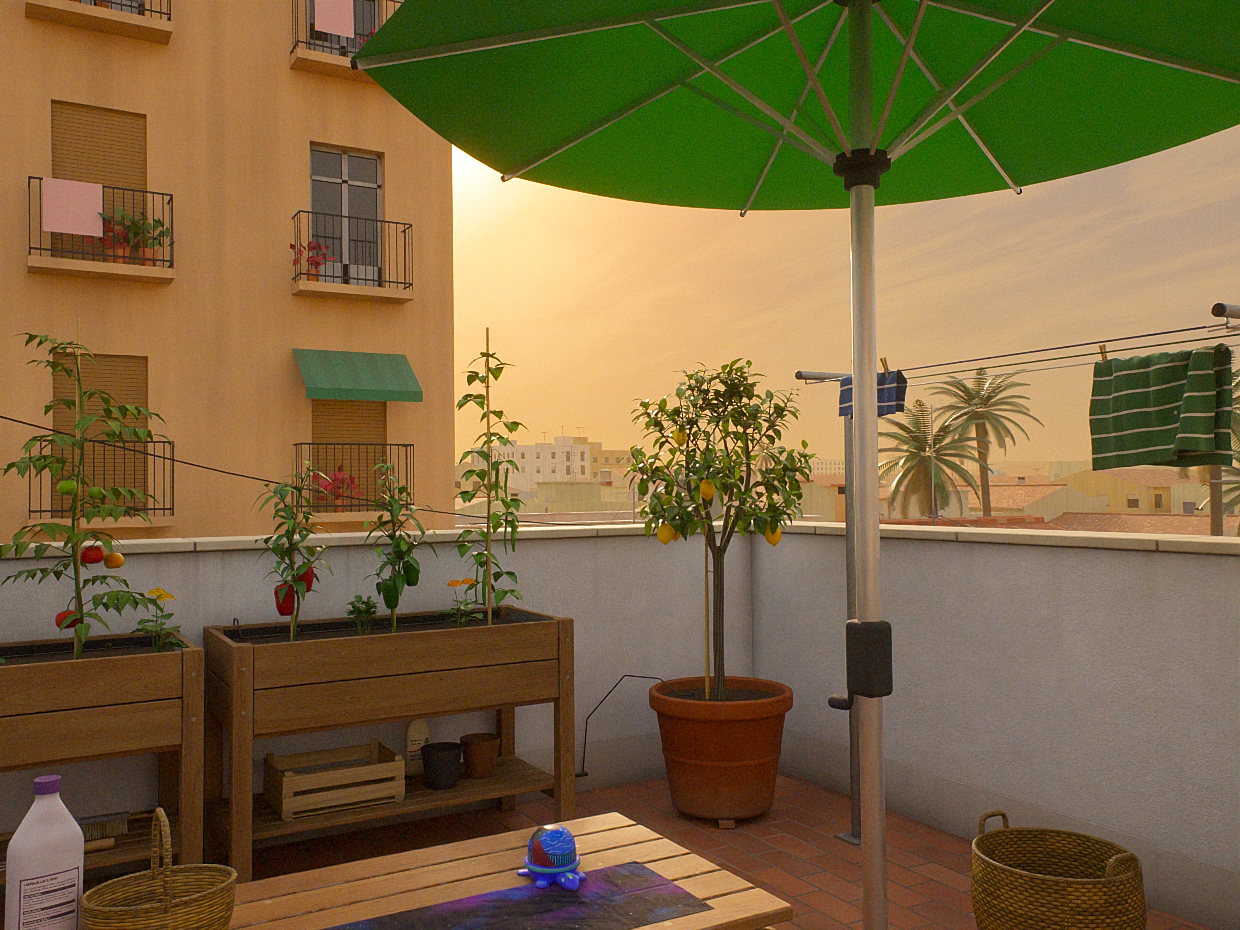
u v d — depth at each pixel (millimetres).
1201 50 2195
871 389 2126
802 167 2894
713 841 3812
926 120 2076
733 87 2126
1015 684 3640
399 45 2006
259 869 3598
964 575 3833
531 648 3704
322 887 1806
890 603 4154
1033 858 2995
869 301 2130
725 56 2356
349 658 3388
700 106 2560
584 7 1998
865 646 2097
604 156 2732
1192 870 3104
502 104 2338
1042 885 2624
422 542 4121
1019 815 3624
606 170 2798
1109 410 3176
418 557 4134
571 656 3774
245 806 3216
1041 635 3549
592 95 2411
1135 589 3257
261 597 3839
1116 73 2339
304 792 3690
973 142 2750
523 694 3684
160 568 3676
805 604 4598
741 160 2851
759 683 4341
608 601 4549
